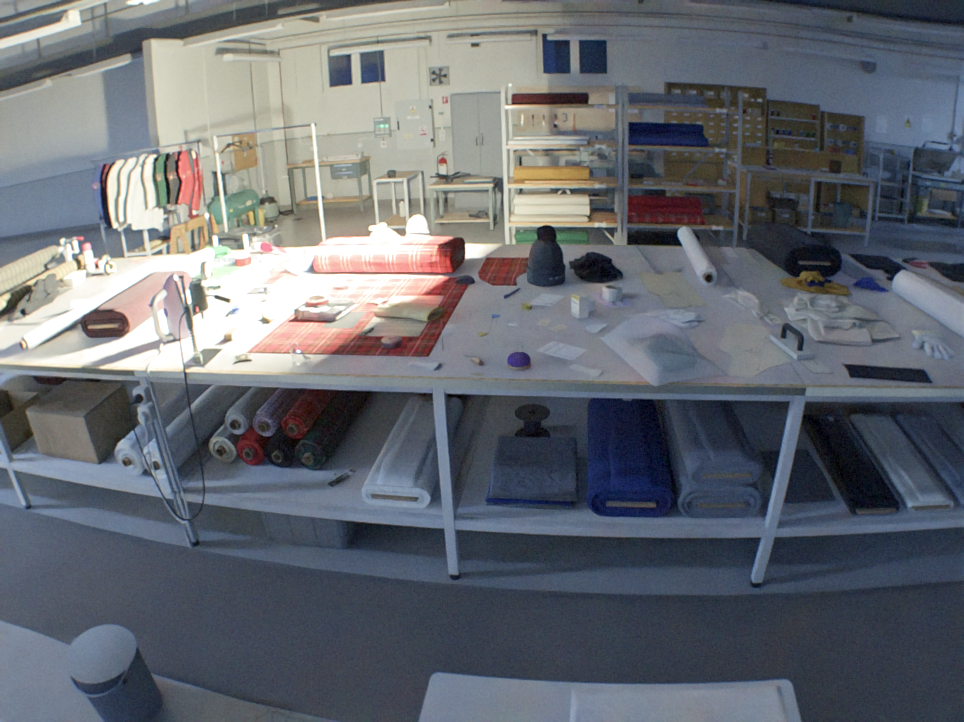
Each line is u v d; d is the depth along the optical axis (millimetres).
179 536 2693
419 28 9336
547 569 2484
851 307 2417
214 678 1936
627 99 5549
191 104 7855
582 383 1990
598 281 2947
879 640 1899
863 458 2413
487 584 2419
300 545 2659
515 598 2333
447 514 2321
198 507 2910
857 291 2769
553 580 2422
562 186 5973
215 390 3050
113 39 8643
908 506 2110
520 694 1071
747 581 2311
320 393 2845
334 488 2547
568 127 9698
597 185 5914
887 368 1955
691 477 2189
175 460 2593
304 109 10178
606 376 2028
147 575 2420
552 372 2073
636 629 2139
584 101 5885
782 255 2973
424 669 2019
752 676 1867
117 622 2140
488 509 2390
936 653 1787
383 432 2962
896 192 9121
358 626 2211
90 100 10542
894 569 2229
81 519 2768
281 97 10080
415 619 2245
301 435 2666
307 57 9803
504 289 2917
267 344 2404
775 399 1957
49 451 2747
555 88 9479
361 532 2744
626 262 3282
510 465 2541
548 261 2893
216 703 1839
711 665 1941
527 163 10058
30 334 2497
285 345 2388
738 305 2602
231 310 2834
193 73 7782
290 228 9289
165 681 1902
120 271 3777
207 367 2227
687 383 1953
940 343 2074
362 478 2611
